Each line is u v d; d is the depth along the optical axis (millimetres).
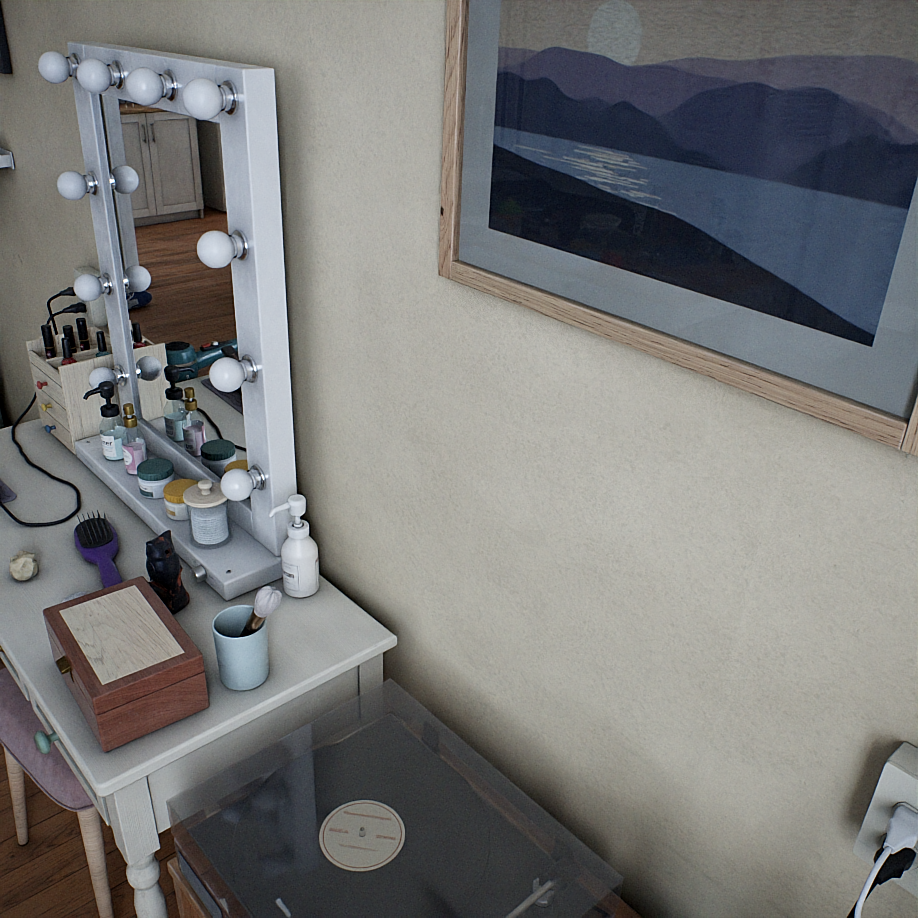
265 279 1207
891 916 825
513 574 1108
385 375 1192
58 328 2209
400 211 1068
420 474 1198
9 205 2226
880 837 766
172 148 1291
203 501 1389
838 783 828
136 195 1433
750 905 963
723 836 964
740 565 841
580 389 931
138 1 1408
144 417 1699
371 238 1127
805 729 839
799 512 776
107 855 1812
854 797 818
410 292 1099
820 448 743
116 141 1432
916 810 730
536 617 1099
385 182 1073
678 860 1030
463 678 1266
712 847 982
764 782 897
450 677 1292
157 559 1278
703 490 848
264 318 1229
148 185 1388
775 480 784
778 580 813
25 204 2127
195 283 1362
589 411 931
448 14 886
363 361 1222
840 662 788
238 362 1260
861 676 776
